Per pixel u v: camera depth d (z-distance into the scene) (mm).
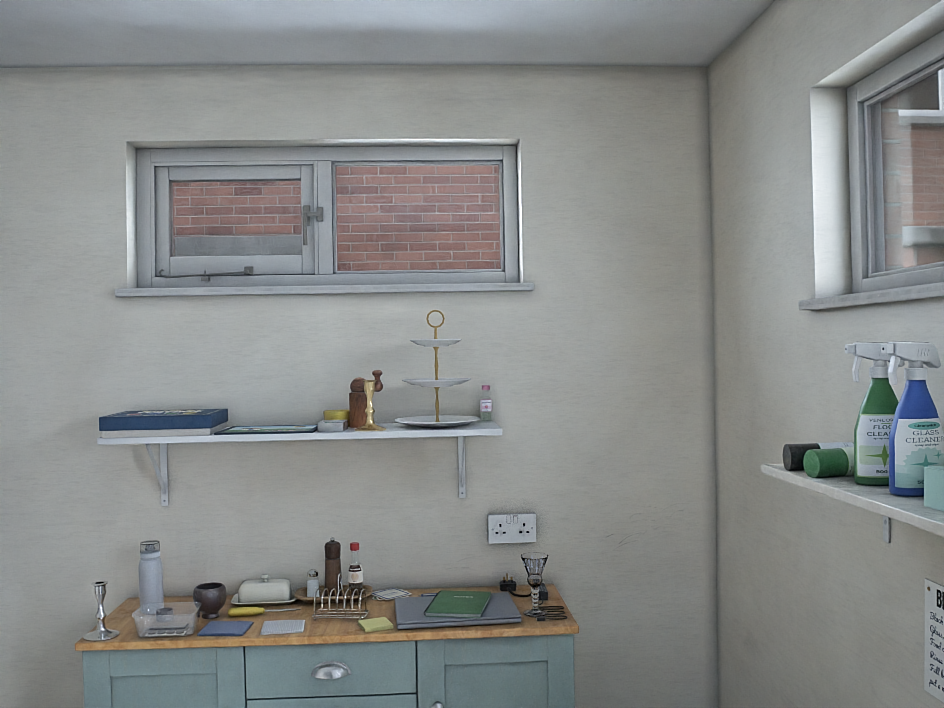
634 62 2636
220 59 2532
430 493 2626
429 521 2626
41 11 2129
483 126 2638
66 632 2552
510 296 2643
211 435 2316
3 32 2258
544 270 2650
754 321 2355
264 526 2592
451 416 2593
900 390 1638
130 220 2600
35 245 2546
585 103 2659
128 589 2564
